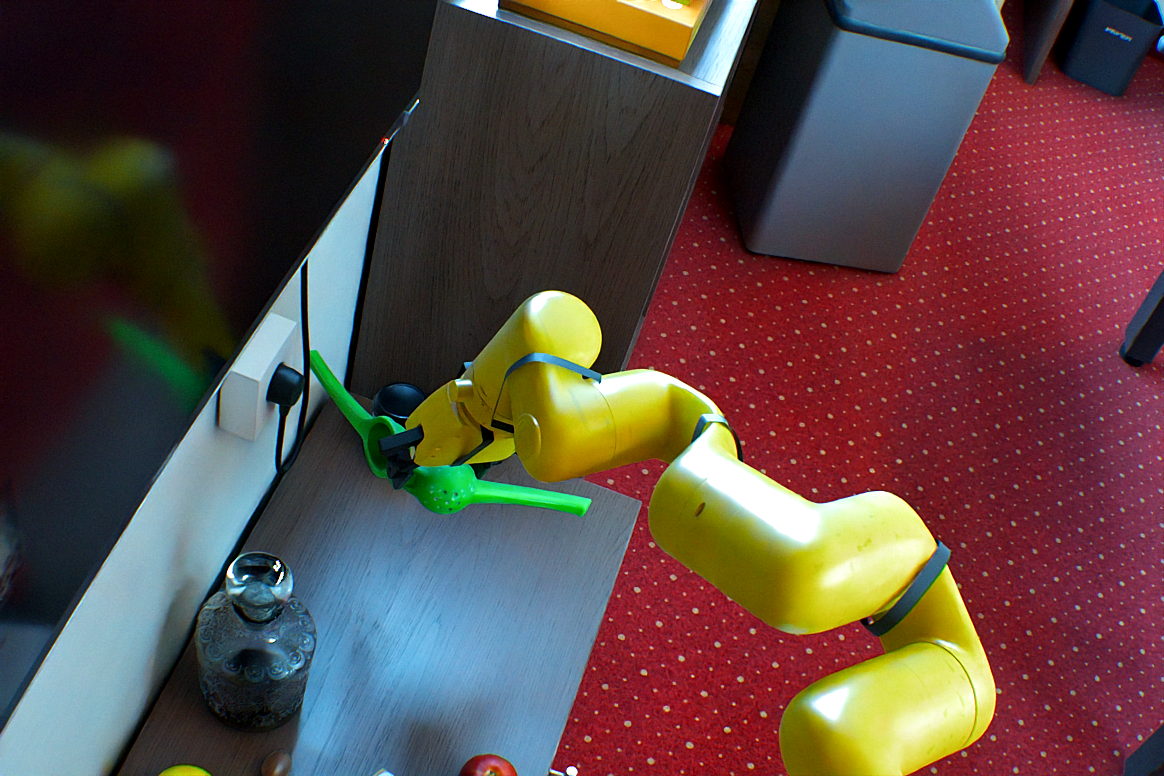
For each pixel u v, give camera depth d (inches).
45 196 22.24
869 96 103.89
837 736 32.15
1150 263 131.37
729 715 84.00
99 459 29.61
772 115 111.61
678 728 82.56
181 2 24.72
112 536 32.37
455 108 56.93
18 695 28.96
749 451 100.15
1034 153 140.22
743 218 116.61
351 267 62.40
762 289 113.22
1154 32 147.41
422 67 46.83
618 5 52.47
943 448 105.06
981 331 116.39
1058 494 104.48
